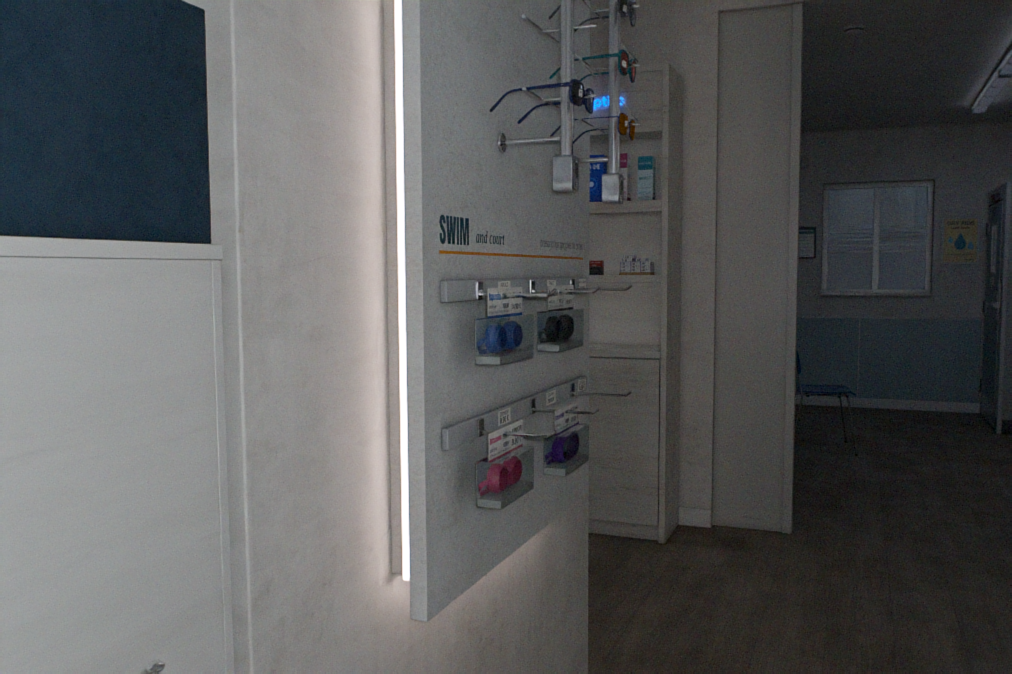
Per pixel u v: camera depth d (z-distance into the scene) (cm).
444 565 137.1
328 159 120.1
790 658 297.3
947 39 505.7
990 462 599.5
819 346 857.3
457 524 141.3
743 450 446.8
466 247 141.7
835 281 857.9
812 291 856.1
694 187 441.6
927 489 526.6
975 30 486.4
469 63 140.8
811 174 848.1
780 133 428.0
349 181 125.2
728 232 441.3
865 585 366.0
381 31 132.3
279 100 109.7
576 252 196.4
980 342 802.7
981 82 621.0
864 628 321.7
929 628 321.0
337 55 121.4
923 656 297.6
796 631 319.7
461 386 141.3
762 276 436.6
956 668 288.2
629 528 435.4
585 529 240.0
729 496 451.4
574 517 230.3
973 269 800.5
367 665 133.4
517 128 161.1
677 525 455.6
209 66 102.9
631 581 373.2
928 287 824.3
